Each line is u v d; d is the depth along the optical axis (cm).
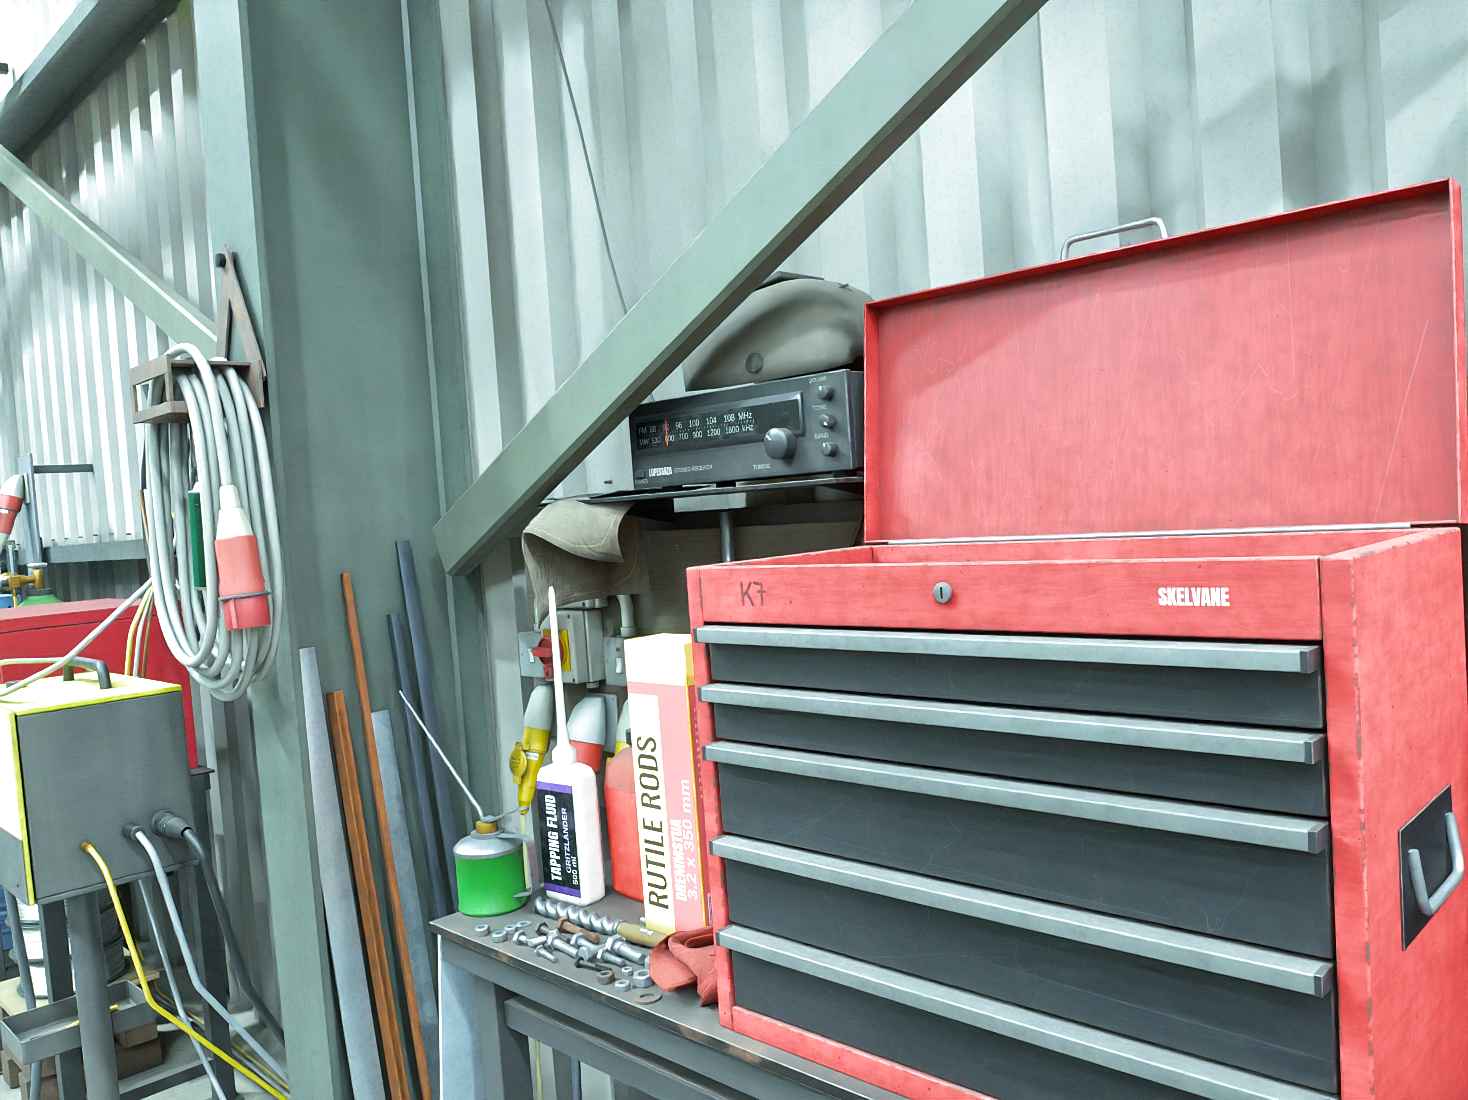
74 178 431.5
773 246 139.8
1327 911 78.4
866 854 107.3
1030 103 153.6
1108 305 123.8
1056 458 127.7
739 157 186.8
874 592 103.8
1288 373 110.3
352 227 198.5
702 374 163.0
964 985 100.6
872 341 145.0
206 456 169.0
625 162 211.8
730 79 186.8
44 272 462.8
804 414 148.6
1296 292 109.9
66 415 463.2
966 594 96.9
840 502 171.8
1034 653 90.7
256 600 167.4
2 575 364.9
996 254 156.6
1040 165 153.4
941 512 138.5
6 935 386.5
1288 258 110.5
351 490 197.5
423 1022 195.7
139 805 216.1
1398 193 101.9
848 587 105.9
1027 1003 96.1
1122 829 88.8
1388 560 81.3
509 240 240.1
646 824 148.3
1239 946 83.1
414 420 206.4
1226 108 131.7
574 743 206.5
